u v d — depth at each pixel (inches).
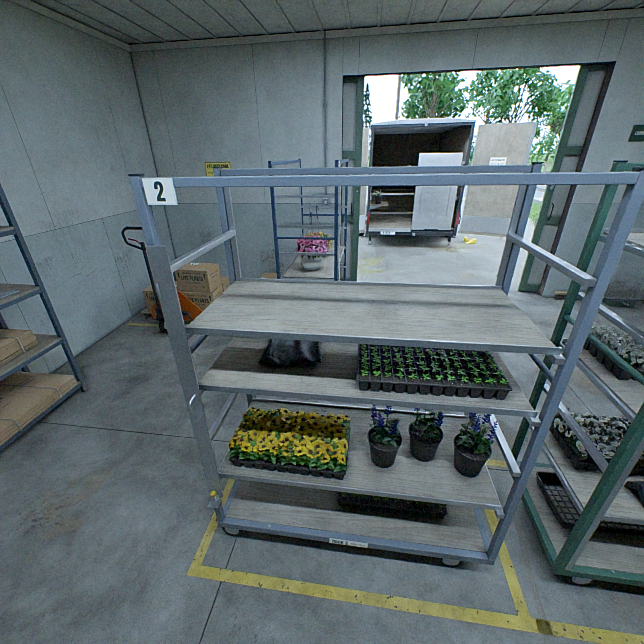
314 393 47.31
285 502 67.49
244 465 59.84
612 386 48.30
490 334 42.85
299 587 60.53
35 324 116.26
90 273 138.45
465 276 209.70
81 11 118.51
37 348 96.75
